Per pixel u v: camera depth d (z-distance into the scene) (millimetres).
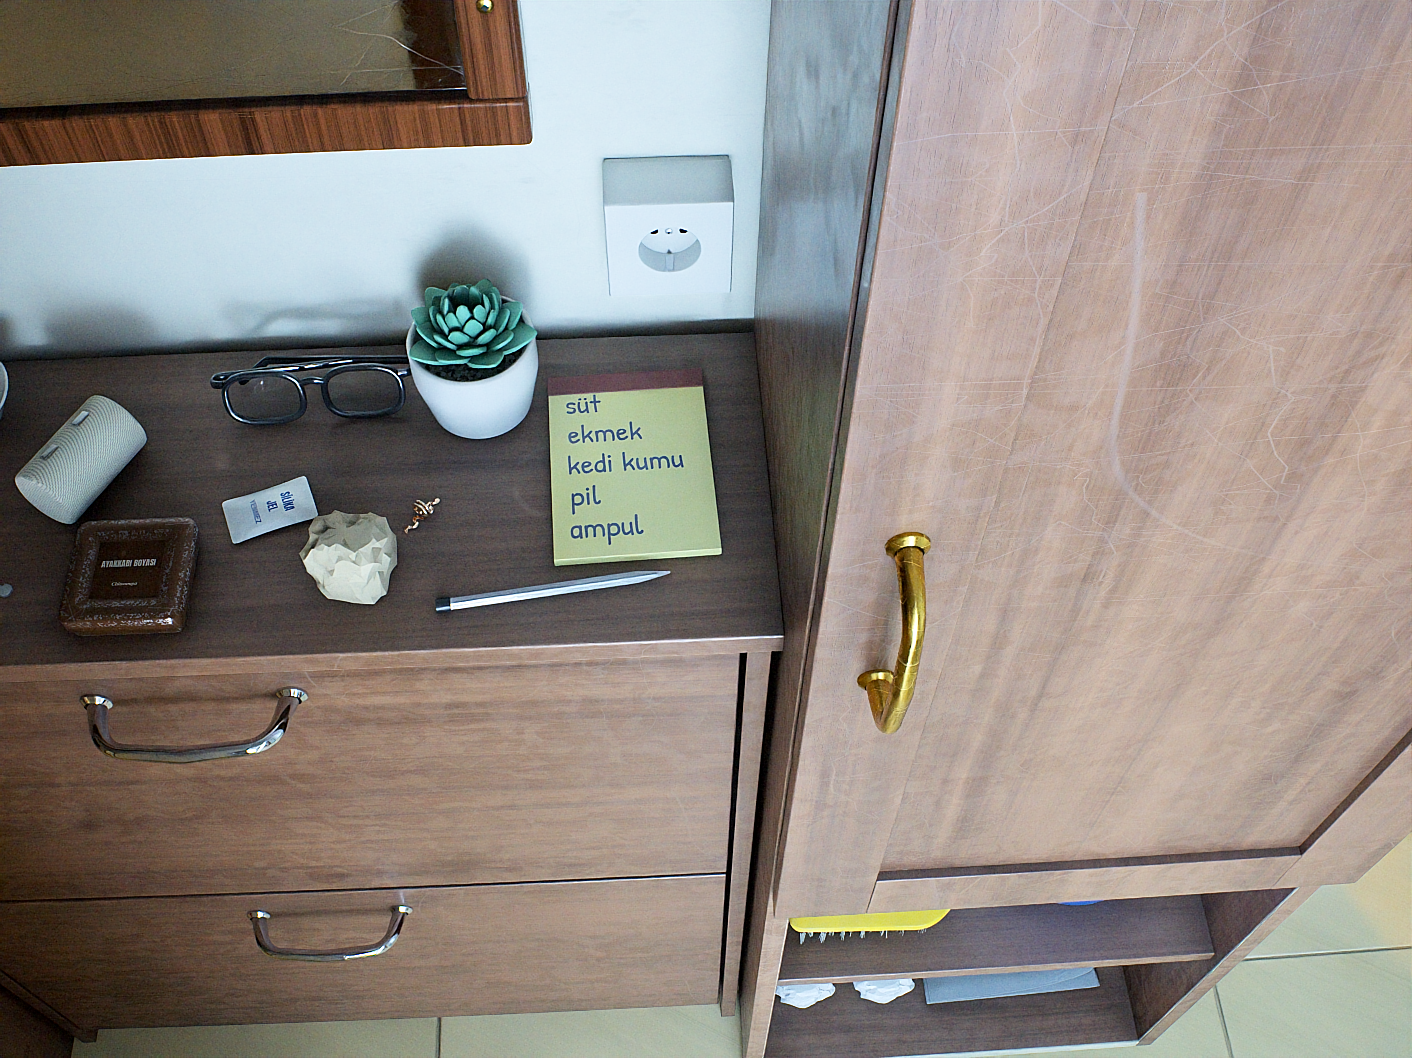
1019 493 623
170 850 1116
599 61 817
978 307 510
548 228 924
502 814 1088
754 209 920
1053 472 611
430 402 907
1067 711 808
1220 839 997
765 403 930
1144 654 756
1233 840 1000
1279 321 536
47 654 843
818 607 693
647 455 924
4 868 1132
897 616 691
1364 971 1638
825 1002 1568
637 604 868
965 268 493
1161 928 1333
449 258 941
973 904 1056
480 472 924
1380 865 1713
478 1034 1591
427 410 953
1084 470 611
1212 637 744
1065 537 655
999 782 887
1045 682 776
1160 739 848
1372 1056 1582
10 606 862
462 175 882
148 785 1013
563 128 856
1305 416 587
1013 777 882
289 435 939
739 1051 1584
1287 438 600
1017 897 1049
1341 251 506
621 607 867
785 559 834
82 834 1081
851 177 517
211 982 1406
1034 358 535
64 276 932
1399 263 513
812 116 623
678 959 1416
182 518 871
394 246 929
